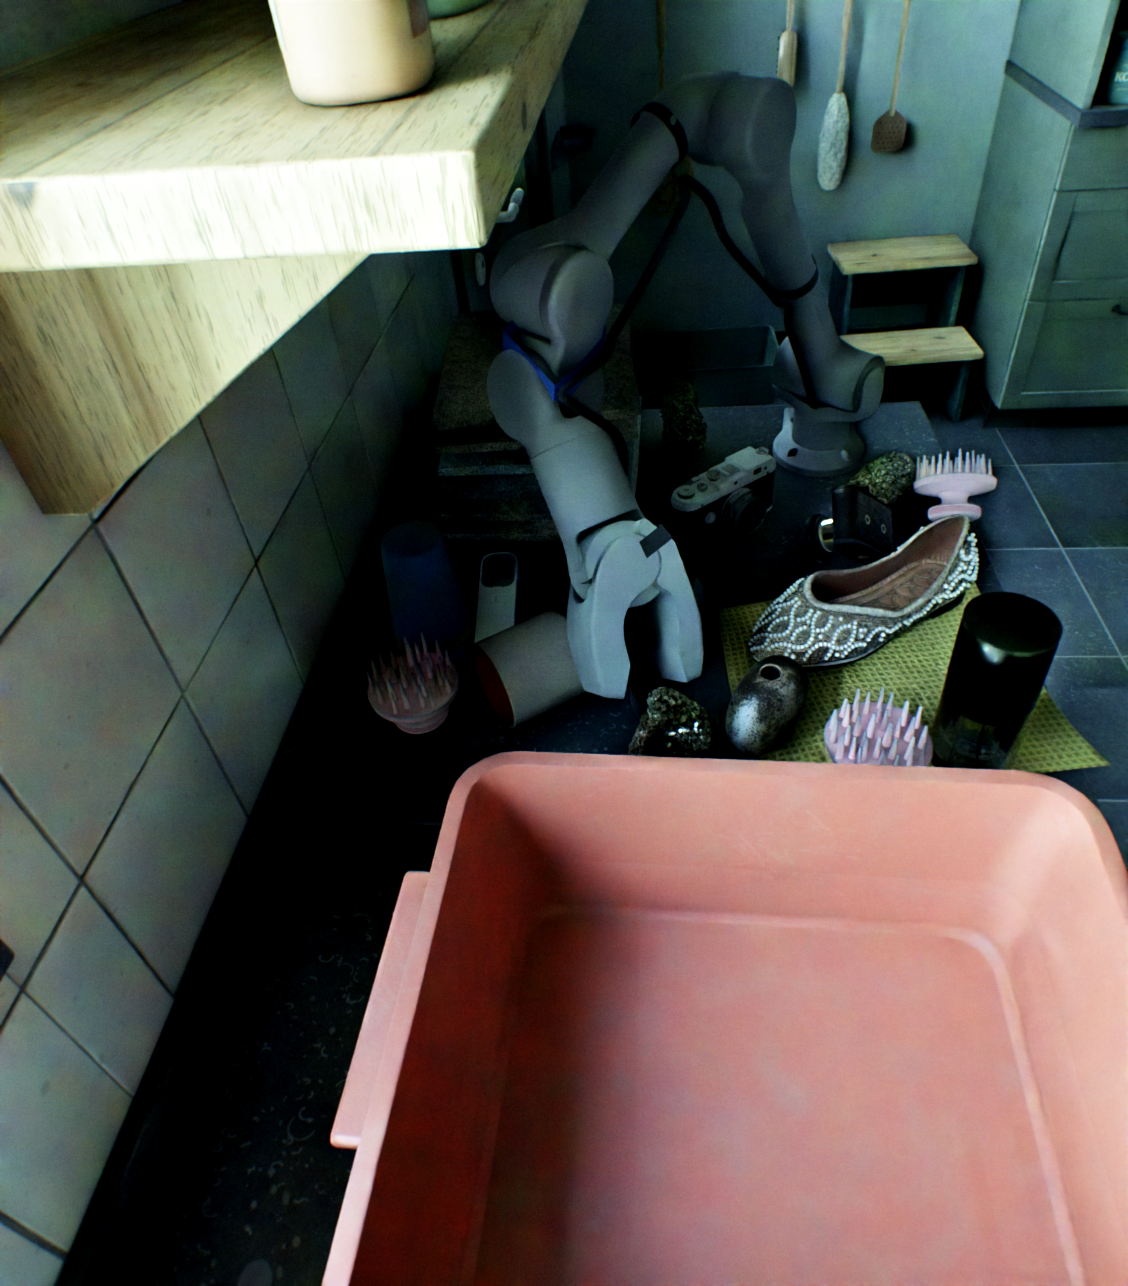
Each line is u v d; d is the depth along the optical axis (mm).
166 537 538
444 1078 468
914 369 3100
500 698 793
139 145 271
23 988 419
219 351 368
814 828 551
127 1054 495
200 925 576
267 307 353
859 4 2508
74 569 456
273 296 350
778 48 2559
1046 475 2566
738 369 2900
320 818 716
